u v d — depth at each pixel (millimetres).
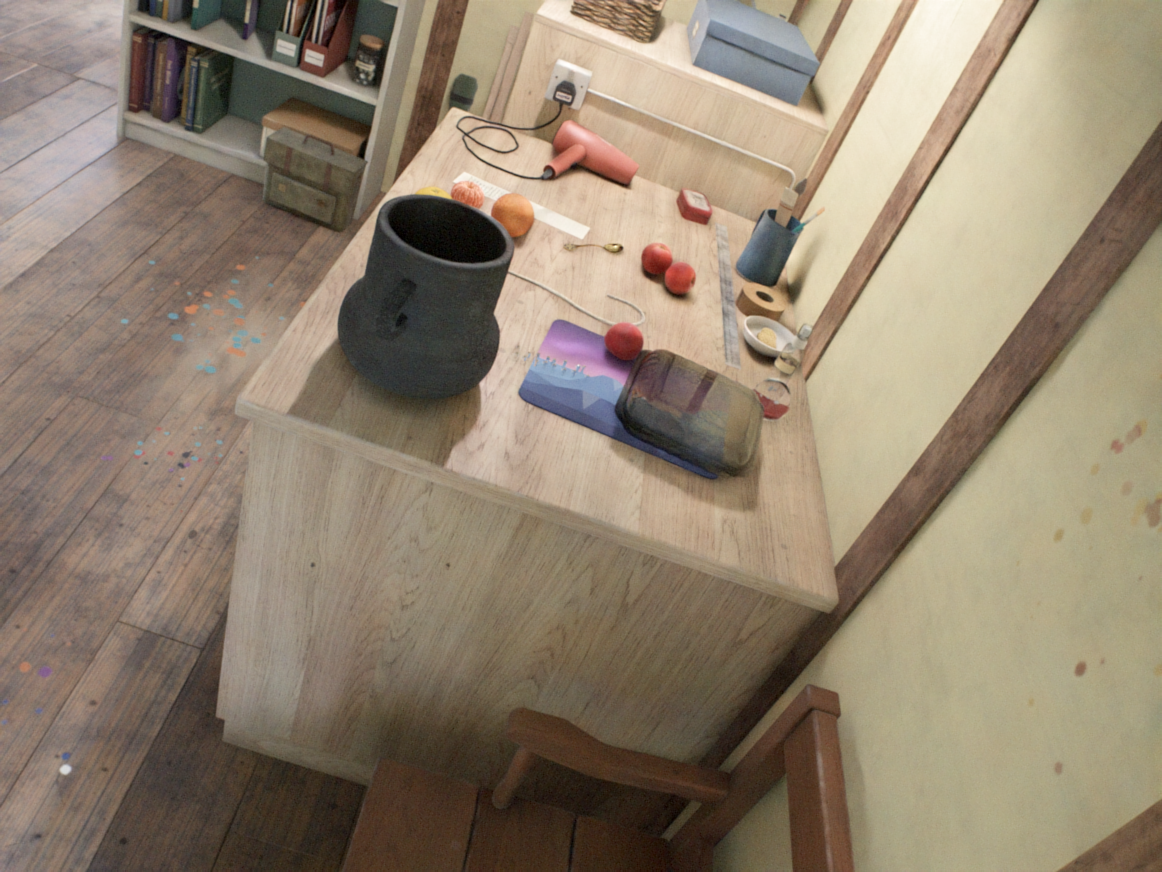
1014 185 1113
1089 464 809
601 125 2076
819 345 1609
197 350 2426
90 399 2159
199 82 3008
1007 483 928
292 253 2934
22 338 2229
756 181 2118
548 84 1994
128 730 1597
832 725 1043
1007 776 776
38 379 2147
